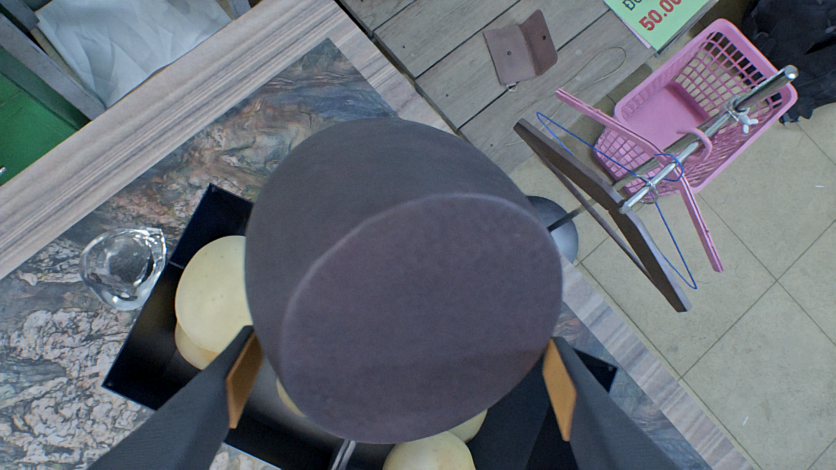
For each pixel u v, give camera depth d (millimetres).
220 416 122
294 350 115
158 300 441
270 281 116
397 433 138
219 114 583
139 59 1320
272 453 436
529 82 1129
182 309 372
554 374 140
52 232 547
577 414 123
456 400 140
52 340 527
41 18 1320
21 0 1268
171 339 508
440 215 112
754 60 1400
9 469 502
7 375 518
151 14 1346
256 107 586
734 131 1515
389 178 113
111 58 1316
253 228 132
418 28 1135
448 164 119
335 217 111
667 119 1625
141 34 1333
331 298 112
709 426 555
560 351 142
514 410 542
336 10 615
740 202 1595
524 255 125
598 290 1516
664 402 556
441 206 111
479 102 1112
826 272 1572
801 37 1486
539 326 138
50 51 1311
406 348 125
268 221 125
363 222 107
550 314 137
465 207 113
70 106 1286
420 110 599
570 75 1139
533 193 1557
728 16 1714
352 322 117
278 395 530
